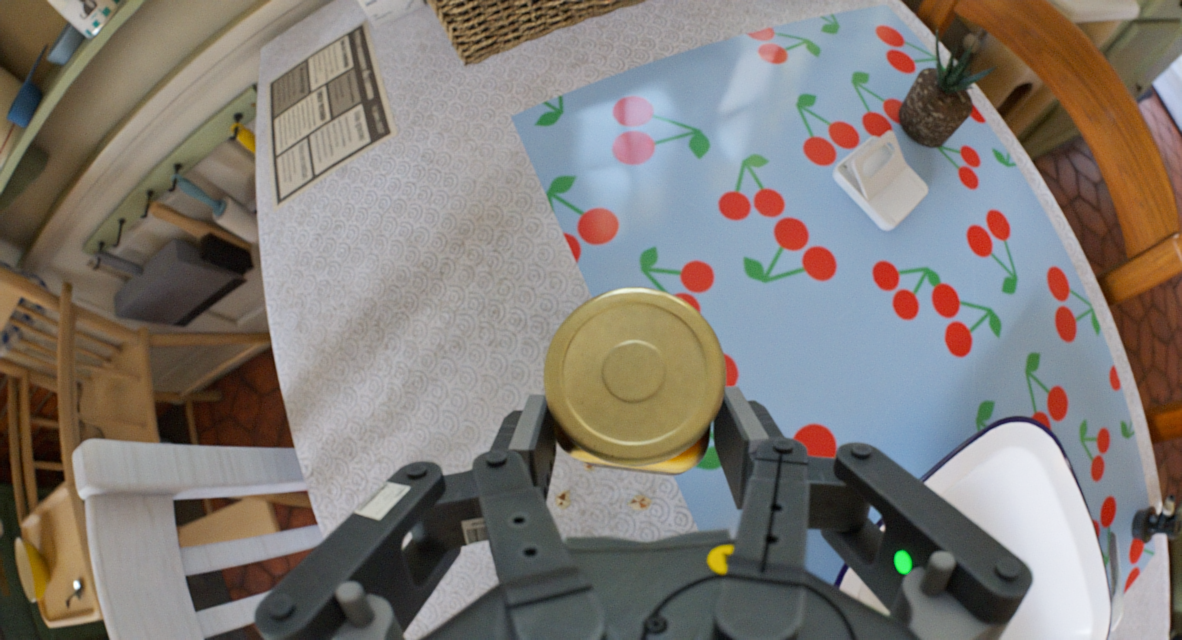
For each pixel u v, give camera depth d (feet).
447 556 0.339
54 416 2.526
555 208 1.150
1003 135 1.115
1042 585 0.758
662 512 0.970
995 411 0.940
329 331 1.128
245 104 1.719
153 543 0.646
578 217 1.140
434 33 1.359
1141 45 1.603
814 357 1.017
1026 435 0.741
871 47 1.215
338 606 0.216
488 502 0.282
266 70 1.432
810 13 1.264
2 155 0.673
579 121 1.208
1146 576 0.723
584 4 1.232
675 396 0.423
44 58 0.750
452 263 1.142
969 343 0.987
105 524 0.535
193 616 0.666
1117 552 0.683
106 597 0.469
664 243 1.106
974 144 1.112
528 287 1.111
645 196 1.139
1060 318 0.970
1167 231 0.750
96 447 0.558
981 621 0.184
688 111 1.190
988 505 0.871
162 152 1.641
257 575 3.393
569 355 0.443
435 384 1.074
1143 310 3.217
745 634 0.169
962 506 0.893
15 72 0.642
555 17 1.245
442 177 1.206
